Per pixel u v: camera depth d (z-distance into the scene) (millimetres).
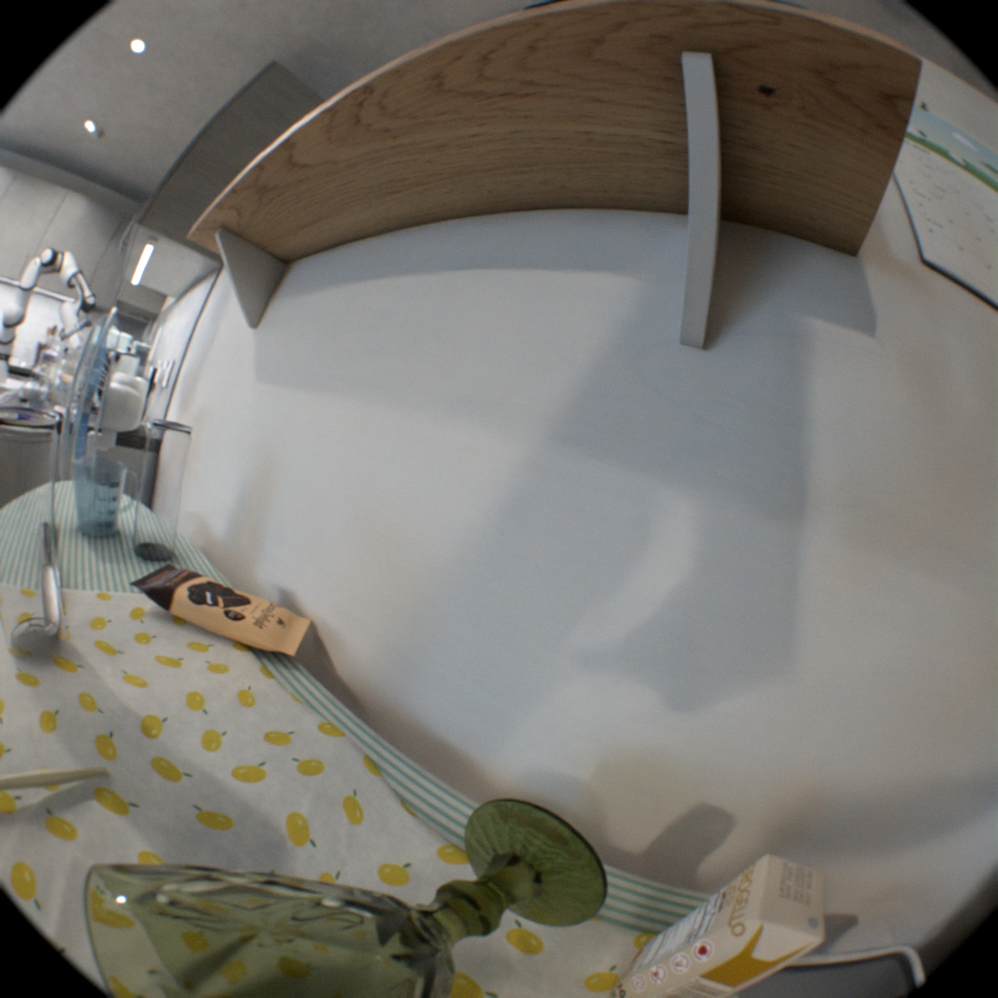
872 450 148
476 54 104
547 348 245
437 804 174
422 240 318
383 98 145
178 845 65
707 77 75
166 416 718
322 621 318
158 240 508
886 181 73
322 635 317
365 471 307
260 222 329
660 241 215
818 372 166
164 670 166
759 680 167
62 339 1083
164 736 119
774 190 140
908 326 130
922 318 122
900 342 135
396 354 308
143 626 190
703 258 155
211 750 134
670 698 188
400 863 120
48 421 87
